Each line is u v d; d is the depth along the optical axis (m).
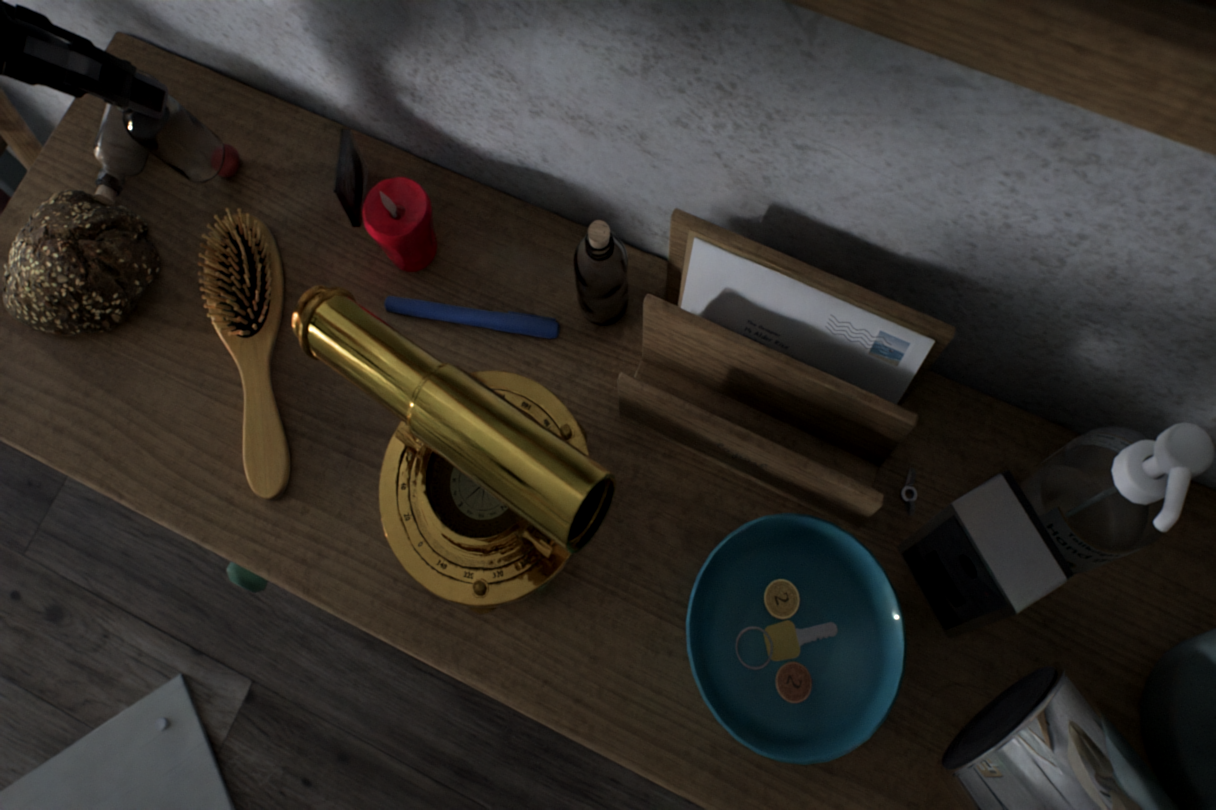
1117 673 0.605
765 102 0.506
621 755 0.604
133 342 0.706
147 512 0.667
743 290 0.593
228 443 0.679
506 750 1.371
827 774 0.595
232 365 0.697
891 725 0.602
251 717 1.402
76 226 0.691
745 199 0.595
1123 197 0.449
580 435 0.632
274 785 1.372
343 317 0.497
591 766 1.360
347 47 0.654
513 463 0.440
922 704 0.605
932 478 0.648
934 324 0.548
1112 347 0.556
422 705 1.396
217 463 0.675
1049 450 0.650
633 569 0.639
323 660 1.422
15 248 0.698
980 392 0.666
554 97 0.592
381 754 1.378
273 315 0.696
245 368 0.684
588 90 0.569
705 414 0.596
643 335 0.639
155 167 0.751
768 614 0.619
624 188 0.650
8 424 0.691
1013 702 0.548
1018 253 0.520
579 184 0.674
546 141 0.643
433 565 0.610
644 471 0.659
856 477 0.643
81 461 0.680
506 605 0.636
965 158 0.474
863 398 0.568
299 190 0.739
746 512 0.647
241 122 0.760
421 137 0.721
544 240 0.716
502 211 0.725
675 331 0.607
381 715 1.394
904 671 0.571
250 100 0.766
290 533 0.657
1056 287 0.531
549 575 0.605
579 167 0.653
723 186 0.593
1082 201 0.463
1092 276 0.509
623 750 0.605
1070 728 0.504
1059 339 0.573
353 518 0.658
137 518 1.501
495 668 0.624
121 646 1.442
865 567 0.598
